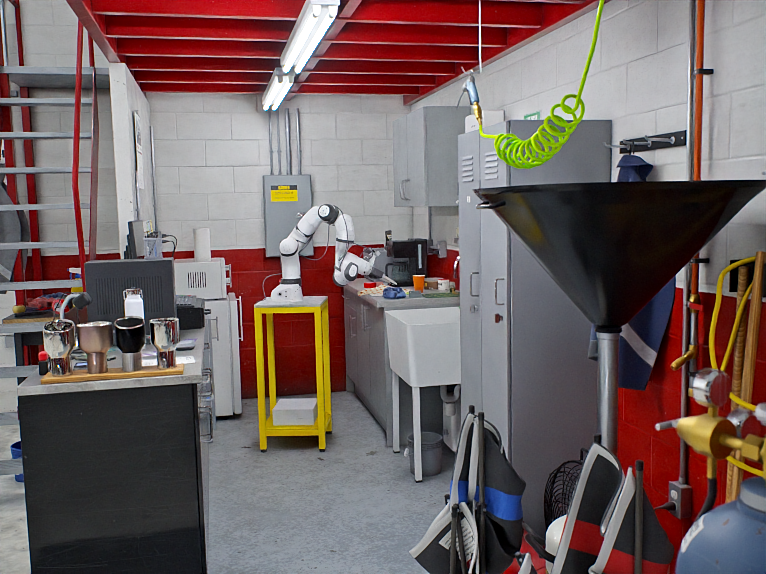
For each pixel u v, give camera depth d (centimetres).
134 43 383.3
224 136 564.7
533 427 304.3
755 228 222.6
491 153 304.9
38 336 443.1
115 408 261.9
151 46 385.2
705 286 246.5
